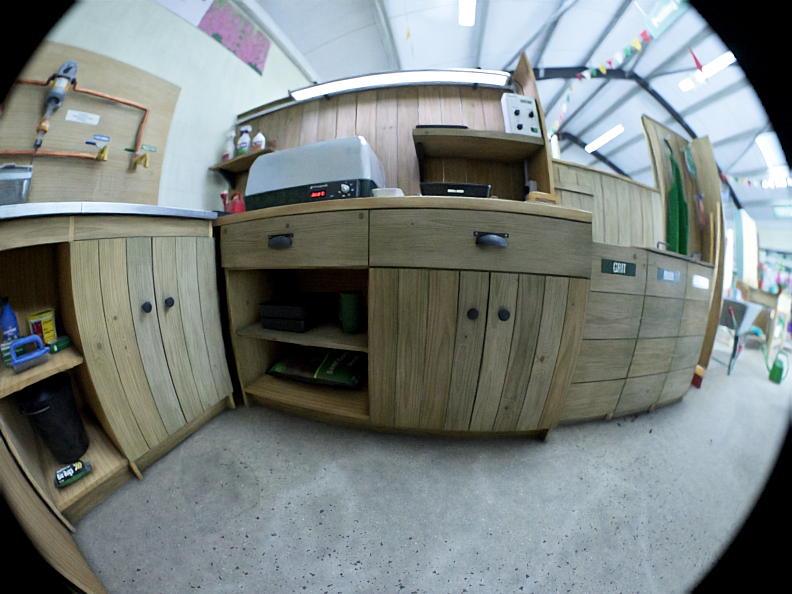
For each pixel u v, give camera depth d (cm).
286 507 50.8
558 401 67.5
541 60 225.7
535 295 64.4
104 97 32.6
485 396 72.7
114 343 41.8
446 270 68.9
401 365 76.6
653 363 63.4
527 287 64.6
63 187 32.6
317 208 73.4
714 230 56.0
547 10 113.5
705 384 57.9
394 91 111.0
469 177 113.3
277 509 49.4
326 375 100.8
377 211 69.9
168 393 60.3
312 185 76.3
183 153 100.8
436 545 40.4
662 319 60.0
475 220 64.6
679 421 48.5
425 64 252.3
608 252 64.0
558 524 36.8
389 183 122.4
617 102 302.1
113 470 30.7
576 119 486.9
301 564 33.2
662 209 83.5
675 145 65.5
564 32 148.7
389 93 111.8
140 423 46.3
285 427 88.7
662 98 160.5
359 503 55.5
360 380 102.9
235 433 79.4
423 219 67.6
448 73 84.8
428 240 68.4
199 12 51.6
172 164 95.5
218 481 53.8
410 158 117.7
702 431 32.3
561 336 64.5
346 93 116.4
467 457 73.2
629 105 277.3
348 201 71.0
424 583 29.4
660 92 155.2
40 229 15.6
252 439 78.1
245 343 99.5
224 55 96.1
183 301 69.7
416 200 67.1
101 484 24.9
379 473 68.1
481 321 69.1
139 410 47.1
